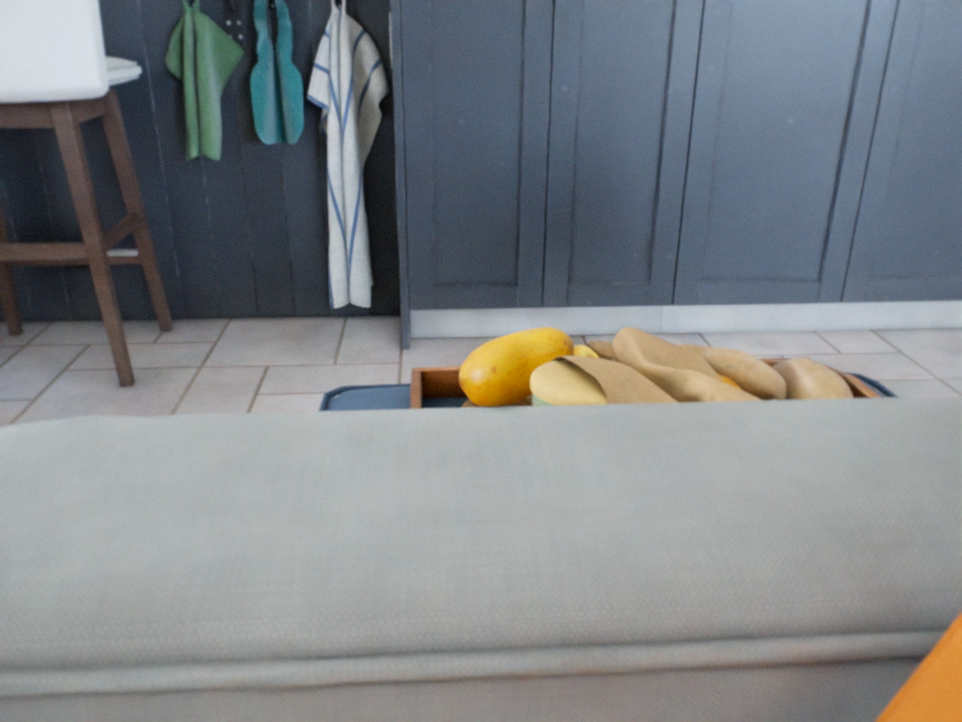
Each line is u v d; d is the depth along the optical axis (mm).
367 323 2138
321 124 1971
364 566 266
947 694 184
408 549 273
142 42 1882
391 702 255
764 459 322
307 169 2021
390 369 1867
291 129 1916
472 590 259
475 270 1917
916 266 1992
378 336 2054
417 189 1825
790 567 268
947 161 1893
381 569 265
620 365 642
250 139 1984
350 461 327
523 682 256
